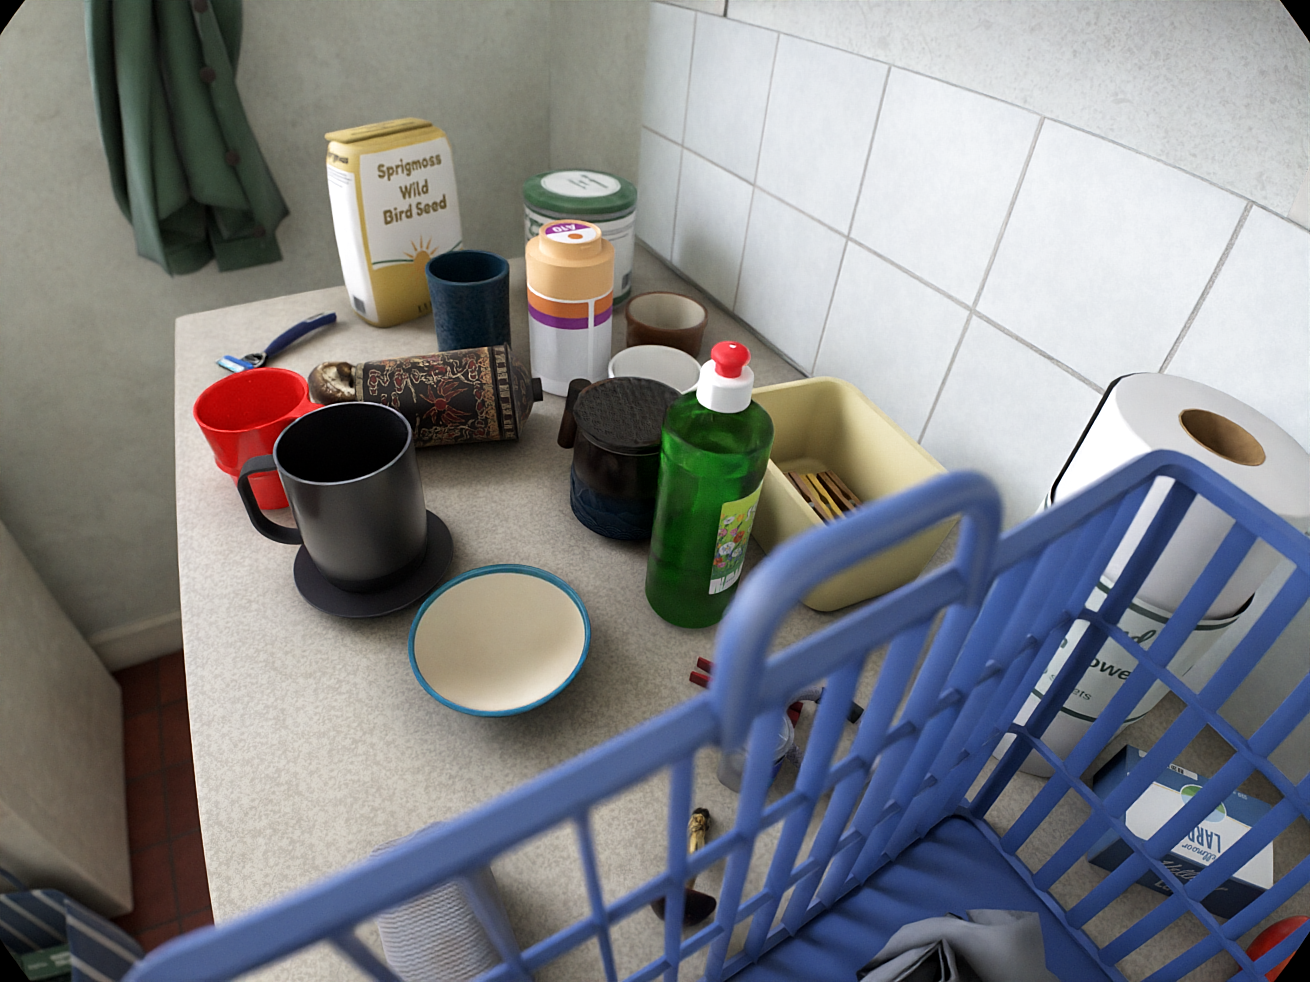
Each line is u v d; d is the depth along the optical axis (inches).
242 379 20.12
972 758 12.72
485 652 16.88
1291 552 8.58
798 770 15.61
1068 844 12.73
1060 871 12.97
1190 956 10.62
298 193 40.61
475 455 23.17
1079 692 13.62
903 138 21.38
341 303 30.49
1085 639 11.78
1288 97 12.02
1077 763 12.27
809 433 23.48
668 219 35.27
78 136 32.40
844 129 23.42
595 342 24.99
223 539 19.36
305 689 16.05
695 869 7.94
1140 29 14.46
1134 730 16.88
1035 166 17.80
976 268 20.47
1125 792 11.49
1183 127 14.42
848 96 22.80
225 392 19.87
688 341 27.91
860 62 21.89
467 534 20.38
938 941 10.21
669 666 17.48
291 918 4.44
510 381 21.57
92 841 37.38
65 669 42.01
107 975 31.98
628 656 17.60
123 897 38.42
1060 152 17.05
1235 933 9.83
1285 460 11.20
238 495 20.78
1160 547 10.37
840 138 23.71
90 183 34.13
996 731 13.12
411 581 18.10
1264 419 12.25
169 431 45.23
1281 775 9.13
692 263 34.42
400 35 38.00
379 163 24.94
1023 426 20.55
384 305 28.36
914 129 20.91
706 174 31.31
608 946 7.62
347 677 16.42
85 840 36.52
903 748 9.95
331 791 14.27
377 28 37.15
